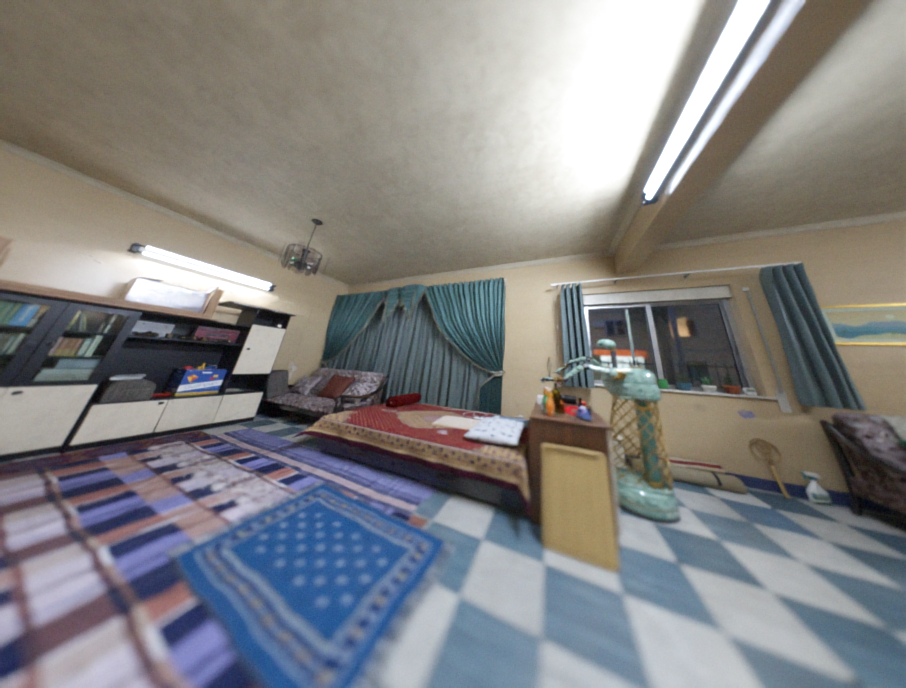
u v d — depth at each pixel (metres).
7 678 0.547
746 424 1.871
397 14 0.966
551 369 2.600
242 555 0.911
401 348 3.462
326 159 1.692
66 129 1.570
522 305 3.002
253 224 2.598
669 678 0.616
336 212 2.301
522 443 1.573
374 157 1.653
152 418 2.047
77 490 1.262
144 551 0.908
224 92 1.292
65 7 0.999
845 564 1.046
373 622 0.706
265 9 0.972
